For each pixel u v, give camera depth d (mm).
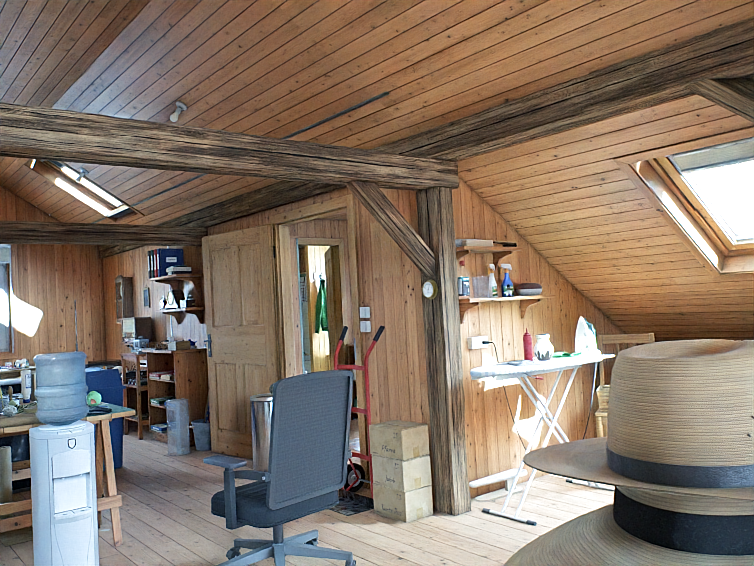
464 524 3867
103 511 4531
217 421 6222
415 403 4351
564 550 667
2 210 8689
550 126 3490
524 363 4038
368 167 3779
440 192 4122
